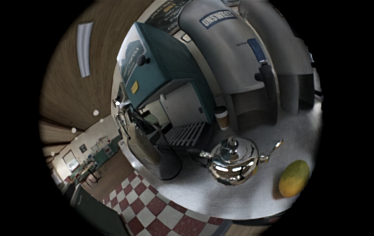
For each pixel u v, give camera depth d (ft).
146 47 0.471
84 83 2.155
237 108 1.139
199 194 0.384
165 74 0.561
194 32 0.478
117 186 2.923
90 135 8.240
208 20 0.271
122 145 3.155
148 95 0.731
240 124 0.937
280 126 0.343
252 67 0.330
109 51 2.159
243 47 0.285
